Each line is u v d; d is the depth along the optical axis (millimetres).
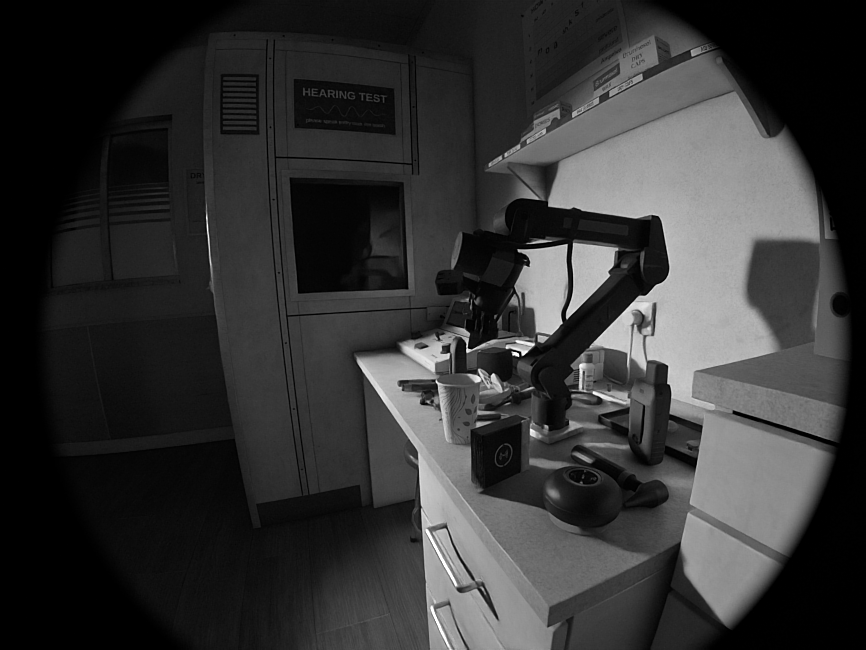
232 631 936
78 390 1955
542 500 440
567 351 598
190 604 1015
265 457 1425
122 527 1361
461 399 580
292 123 1266
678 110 681
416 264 1531
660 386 475
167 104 1898
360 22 1939
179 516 1494
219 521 1480
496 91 1335
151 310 2075
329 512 1560
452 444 606
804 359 302
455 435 600
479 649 473
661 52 580
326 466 1525
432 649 753
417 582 1171
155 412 2164
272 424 1416
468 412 590
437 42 1805
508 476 492
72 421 1956
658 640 337
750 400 243
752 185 571
